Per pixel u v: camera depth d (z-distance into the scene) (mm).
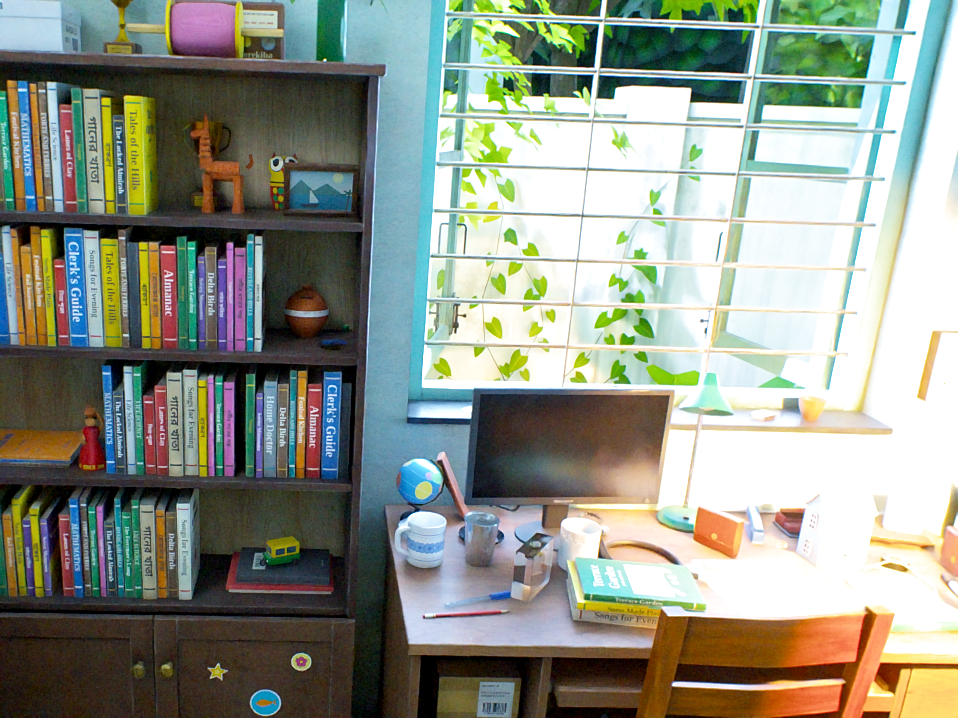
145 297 1820
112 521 1977
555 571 1877
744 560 1956
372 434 2190
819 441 2225
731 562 1940
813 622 1477
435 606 1723
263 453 1973
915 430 2223
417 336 2257
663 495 2259
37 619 1981
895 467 2252
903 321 2186
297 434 1919
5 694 2046
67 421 2134
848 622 1491
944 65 2065
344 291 2055
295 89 1920
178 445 1914
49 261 1791
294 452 1936
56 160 1738
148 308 1828
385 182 2009
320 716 2085
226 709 2073
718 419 2230
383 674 2190
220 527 2228
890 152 2173
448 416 2179
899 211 2192
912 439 2230
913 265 2155
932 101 2102
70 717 2069
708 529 2001
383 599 2329
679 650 1474
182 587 2020
